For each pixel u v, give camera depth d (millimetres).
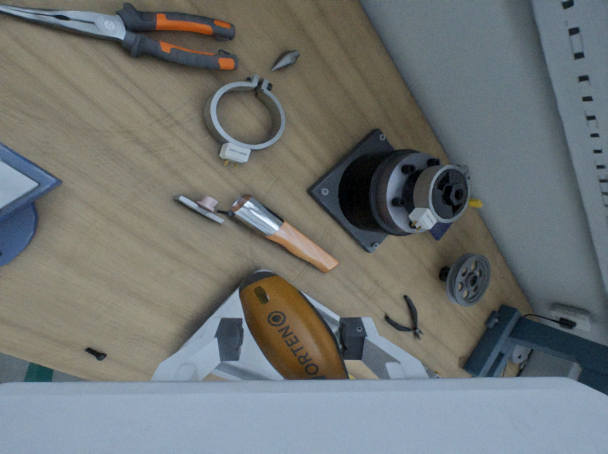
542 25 388
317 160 503
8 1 285
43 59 305
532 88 479
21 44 295
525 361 1109
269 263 479
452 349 827
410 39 518
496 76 493
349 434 83
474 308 864
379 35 542
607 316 895
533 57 443
